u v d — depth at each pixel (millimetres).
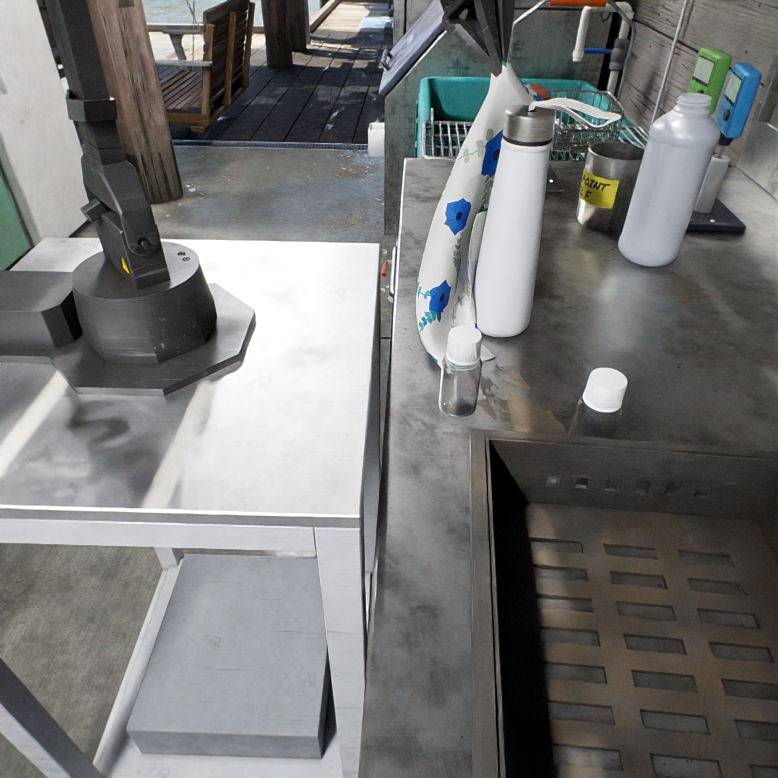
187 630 1053
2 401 551
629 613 432
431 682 392
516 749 357
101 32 2679
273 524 460
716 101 971
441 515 500
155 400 554
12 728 740
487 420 594
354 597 524
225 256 784
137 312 549
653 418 599
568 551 473
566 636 417
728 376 654
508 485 499
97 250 795
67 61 465
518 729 365
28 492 466
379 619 426
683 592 440
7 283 616
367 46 6975
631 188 903
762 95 1088
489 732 304
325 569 497
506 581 446
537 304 770
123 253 536
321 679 988
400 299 776
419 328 669
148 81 2875
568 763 355
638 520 492
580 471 482
